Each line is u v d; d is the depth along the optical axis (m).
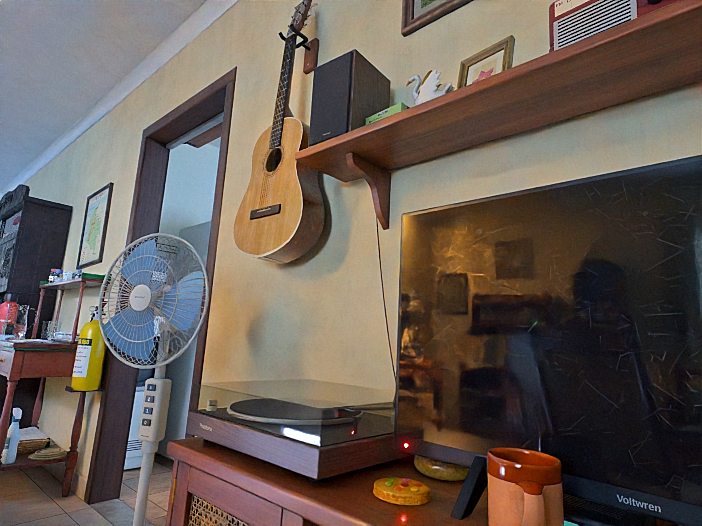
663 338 0.532
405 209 1.194
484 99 0.862
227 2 2.163
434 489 0.705
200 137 2.848
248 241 1.432
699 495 0.488
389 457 0.803
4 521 2.035
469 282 0.718
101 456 2.315
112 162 2.990
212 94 2.126
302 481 0.707
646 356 0.541
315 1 1.664
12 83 3.075
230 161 1.898
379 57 1.370
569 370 0.595
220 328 1.720
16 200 3.331
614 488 0.540
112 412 2.369
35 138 3.943
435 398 0.723
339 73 1.151
